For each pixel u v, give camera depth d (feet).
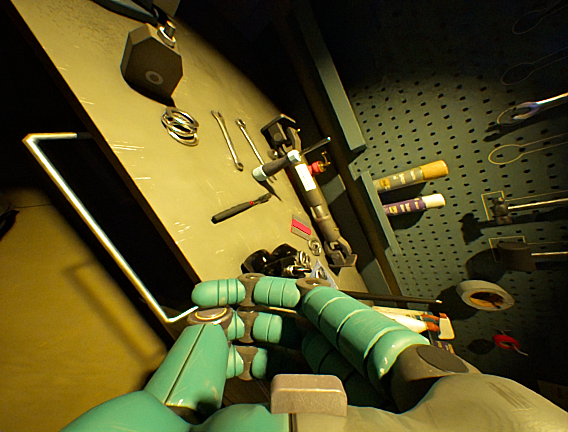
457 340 2.404
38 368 1.880
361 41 1.631
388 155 1.902
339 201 2.432
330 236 1.788
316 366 0.310
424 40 1.443
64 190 0.745
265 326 0.416
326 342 0.334
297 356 0.417
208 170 1.000
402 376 0.173
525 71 1.271
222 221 0.968
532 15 1.108
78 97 0.631
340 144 2.090
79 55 0.673
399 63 1.569
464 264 1.978
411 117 1.681
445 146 1.648
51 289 2.096
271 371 0.400
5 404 1.691
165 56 0.721
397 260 2.349
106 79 0.723
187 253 0.767
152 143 0.793
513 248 1.538
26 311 1.926
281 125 1.561
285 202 1.588
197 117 1.057
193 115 1.037
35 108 2.445
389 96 1.696
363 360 0.210
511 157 1.475
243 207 1.063
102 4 0.795
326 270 1.835
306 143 2.320
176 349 0.304
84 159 2.203
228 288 0.423
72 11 0.700
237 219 1.061
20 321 1.880
